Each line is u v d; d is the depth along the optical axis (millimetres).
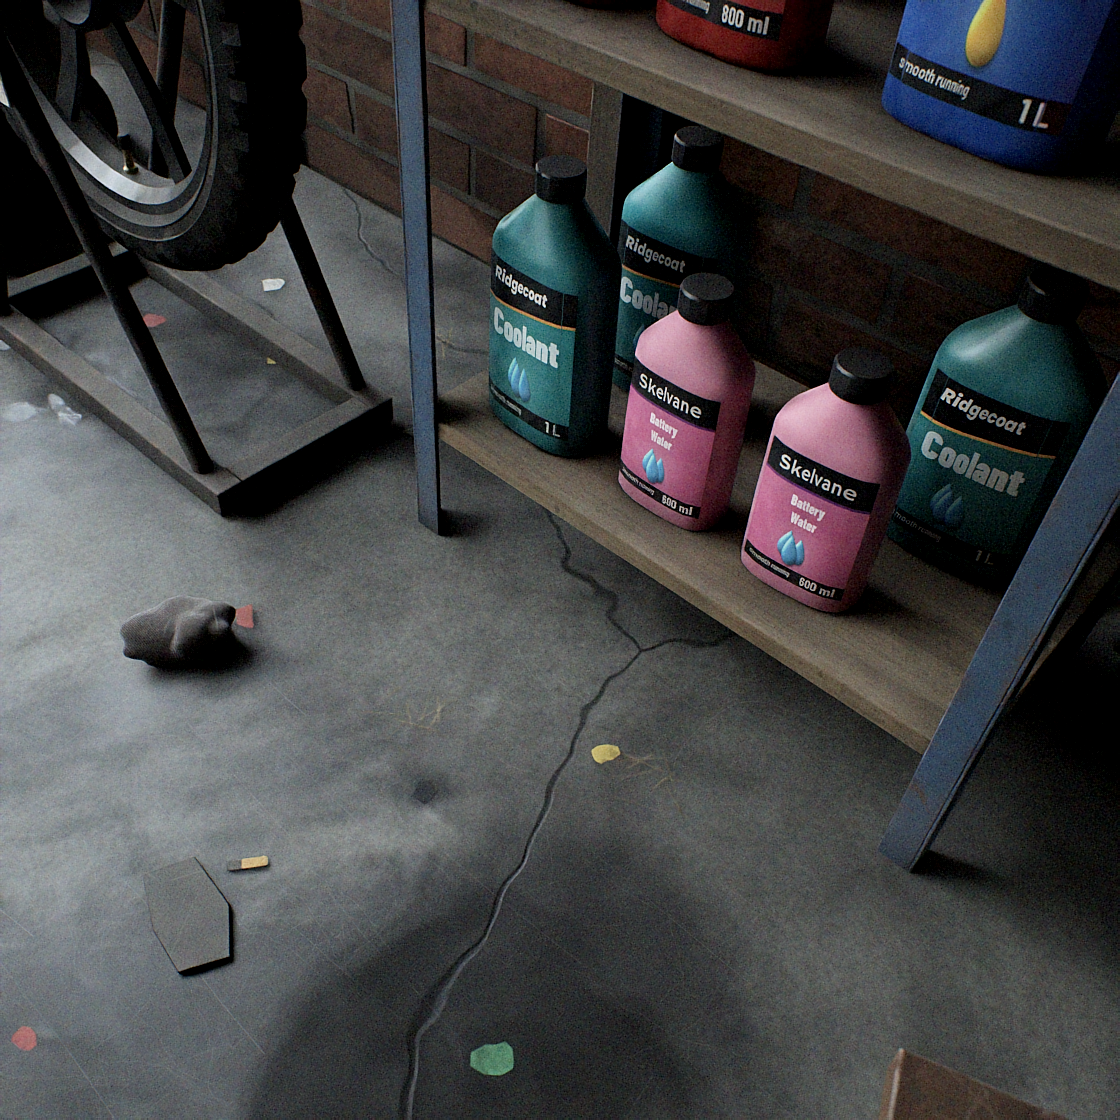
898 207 1003
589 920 805
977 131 563
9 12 1097
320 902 806
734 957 791
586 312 849
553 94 1214
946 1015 769
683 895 823
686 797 883
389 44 1355
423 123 789
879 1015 767
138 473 1127
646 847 850
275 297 1368
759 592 850
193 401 1214
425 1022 749
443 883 821
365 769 888
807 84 630
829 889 832
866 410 727
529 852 842
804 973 785
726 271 896
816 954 795
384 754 899
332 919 797
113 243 1379
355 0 1357
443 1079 724
